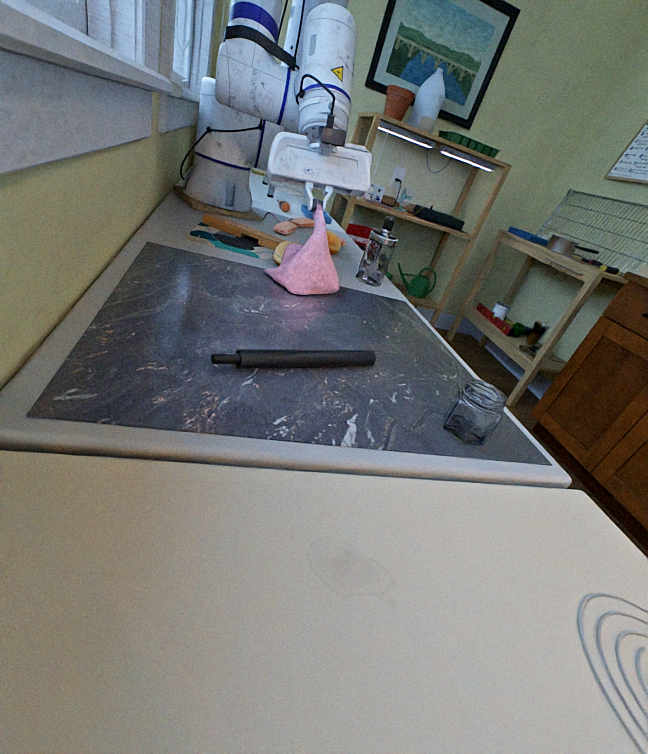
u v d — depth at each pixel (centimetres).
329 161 73.8
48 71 31.8
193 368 42.7
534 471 46.1
